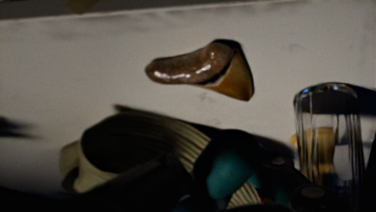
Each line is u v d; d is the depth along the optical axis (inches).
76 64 12.80
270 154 7.16
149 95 15.45
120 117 16.05
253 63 14.24
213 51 12.27
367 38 13.70
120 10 10.78
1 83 13.24
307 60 14.56
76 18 10.76
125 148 16.82
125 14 10.87
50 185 24.77
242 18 11.73
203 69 12.67
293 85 16.32
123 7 10.82
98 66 13.08
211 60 12.42
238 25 12.02
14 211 33.28
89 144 15.37
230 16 11.57
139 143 17.05
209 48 12.27
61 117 16.20
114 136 16.33
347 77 16.30
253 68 14.58
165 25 11.55
